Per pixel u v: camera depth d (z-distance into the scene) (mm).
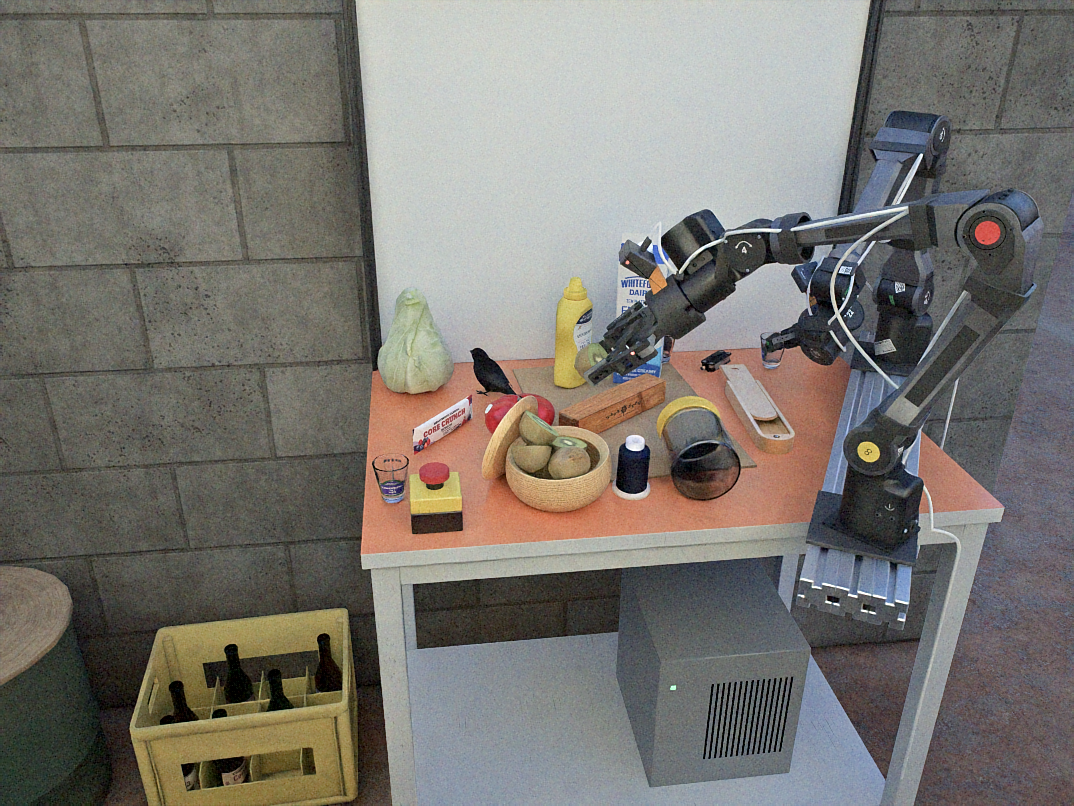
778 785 1637
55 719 1705
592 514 1259
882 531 1111
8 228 1616
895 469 1104
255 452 1869
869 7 1536
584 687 1854
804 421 1513
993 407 2045
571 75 1522
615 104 1553
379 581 1208
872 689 2183
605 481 1246
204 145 1595
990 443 2087
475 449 1423
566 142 1570
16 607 1745
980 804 1889
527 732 1746
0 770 1640
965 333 973
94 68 1521
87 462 1833
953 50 1683
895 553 1100
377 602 1222
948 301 1912
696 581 1695
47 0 1469
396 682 1288
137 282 1686
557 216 1625
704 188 1638
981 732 2064
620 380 1629
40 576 1833
